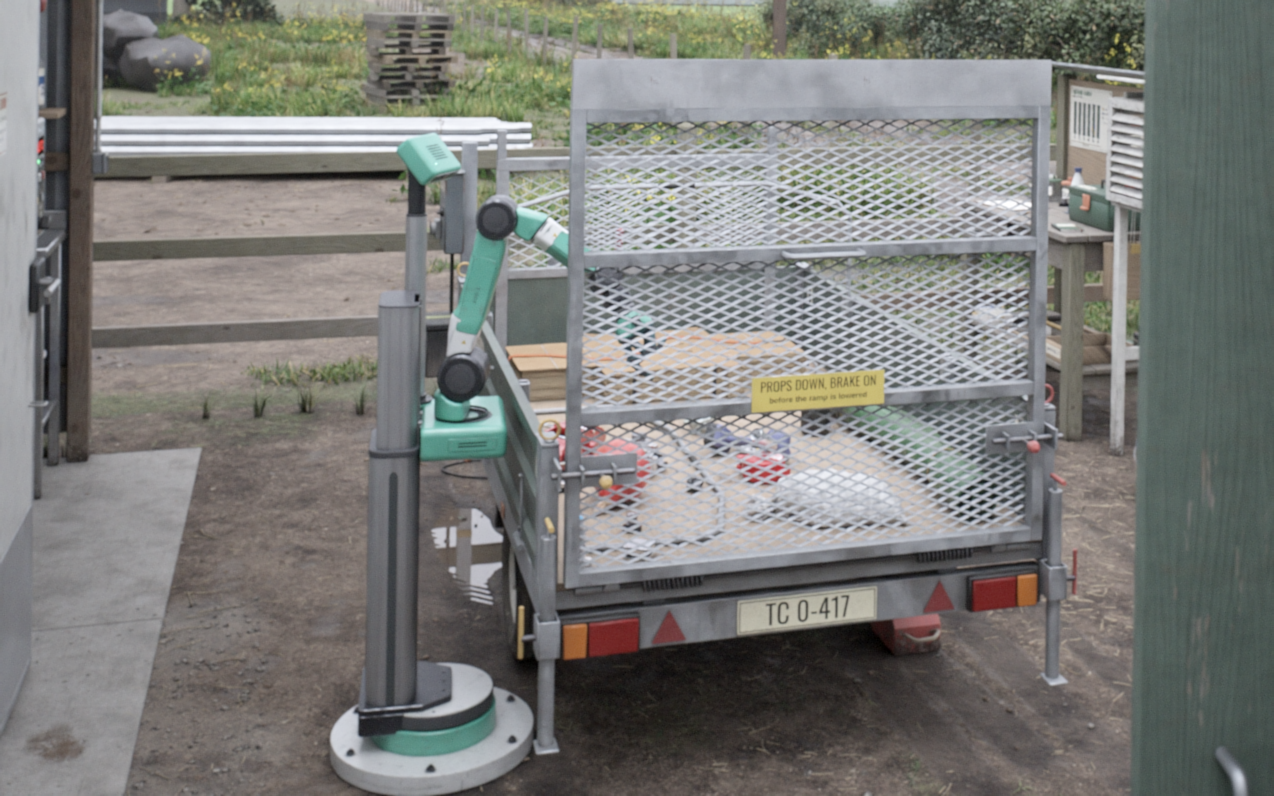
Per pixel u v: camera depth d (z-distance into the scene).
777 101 3.512
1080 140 7.412
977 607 3.702
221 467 5.872
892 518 3.820
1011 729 3.909
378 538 3.636
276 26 47.377
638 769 3.678
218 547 5.053
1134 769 1.215
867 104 3.578
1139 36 21.968
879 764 3.722
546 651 3.355
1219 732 1.217
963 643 4.416
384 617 3.640
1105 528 5.373
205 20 48.804
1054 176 7.366
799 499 3.833
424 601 4.648
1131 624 4.567
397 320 3.651
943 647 4.386
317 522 5.298
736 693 4.081
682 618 3.516
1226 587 1.216
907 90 3.608
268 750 3.737
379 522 3.635
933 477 4.006
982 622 4.565
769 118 3.507
